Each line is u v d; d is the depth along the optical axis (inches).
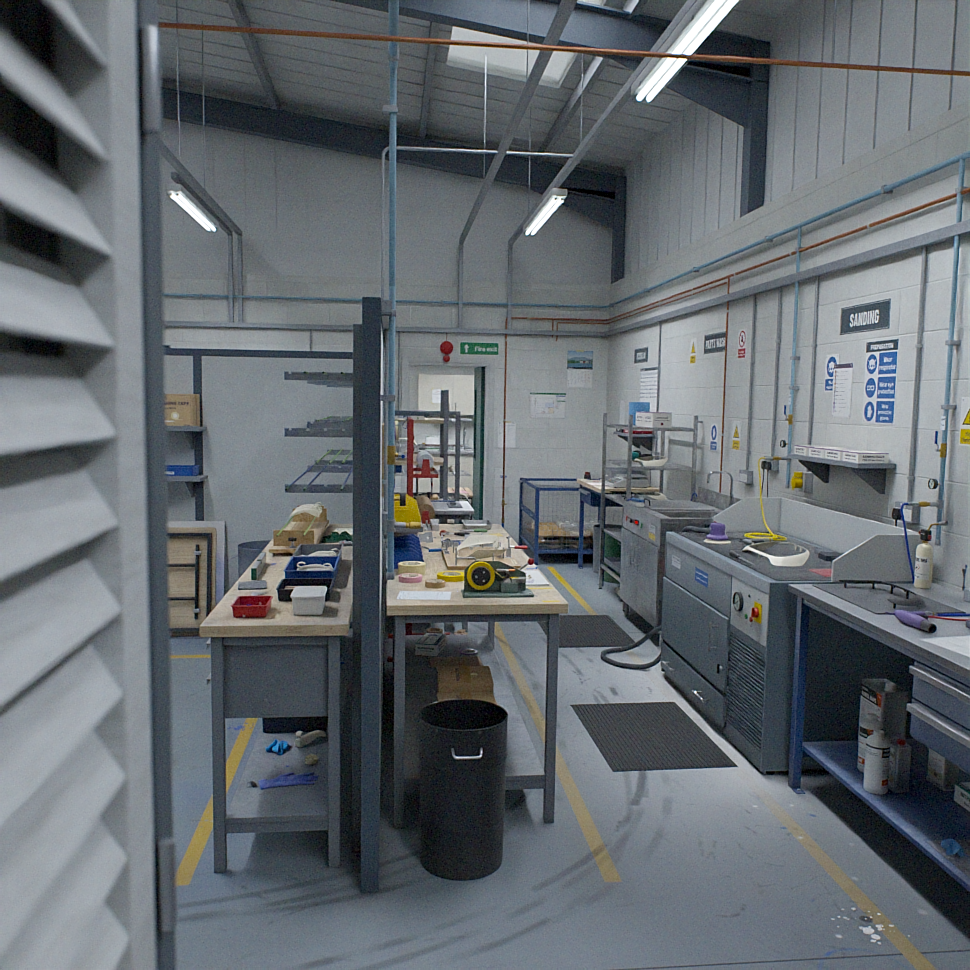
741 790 153.38
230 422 247.52
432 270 395.35
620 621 269.87
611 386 395.53
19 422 15.22
